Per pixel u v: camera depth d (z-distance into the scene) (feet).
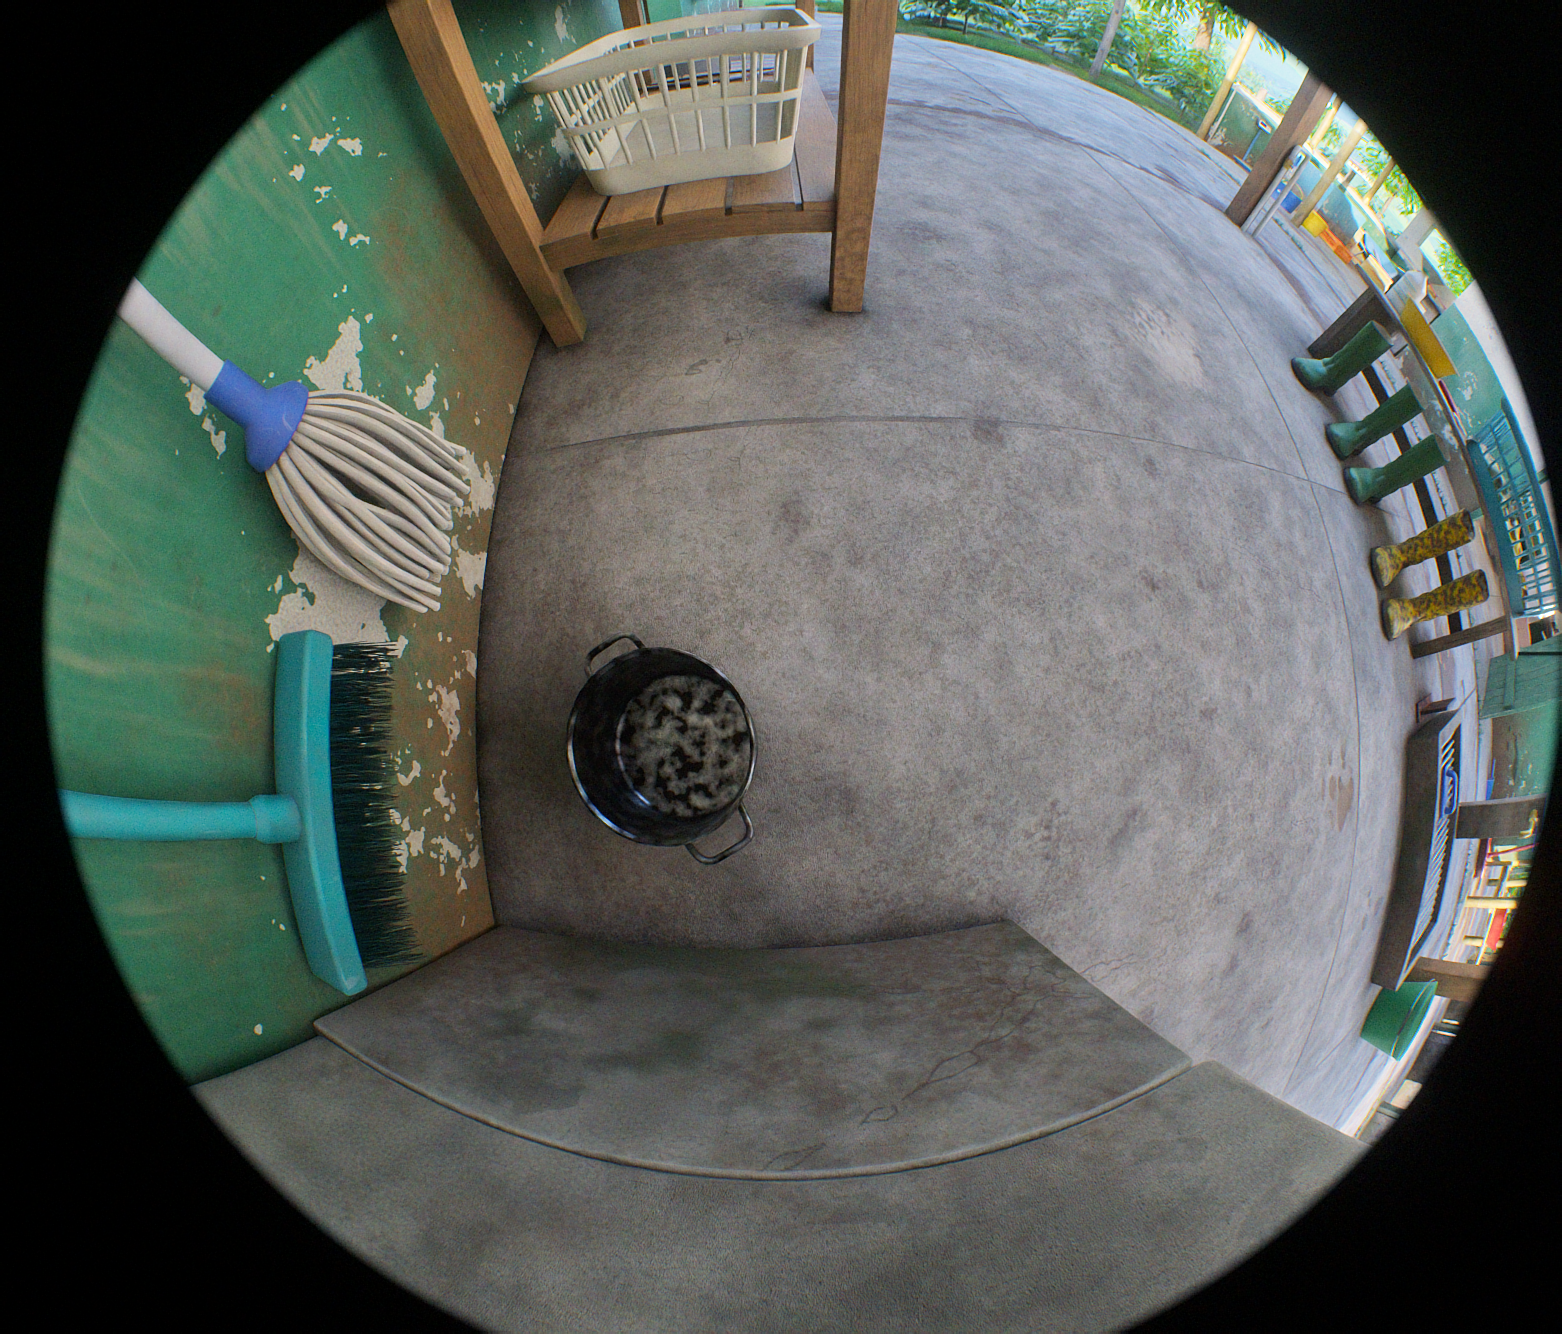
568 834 1.725
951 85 3.516
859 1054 0.903
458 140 0.751
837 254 1.814
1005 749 1.797
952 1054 0.844
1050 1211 0.277
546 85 0.765
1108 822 1.729
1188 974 1.541
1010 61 4.785
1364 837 1.592
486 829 1.717
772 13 1.100
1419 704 1.725
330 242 0.579
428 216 0.991
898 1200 0.398
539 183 1.703
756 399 2.094
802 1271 0.239
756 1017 1.117
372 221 0.714
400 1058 0.548
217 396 0.329
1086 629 1.889
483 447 1.854
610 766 1.691
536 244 1.480
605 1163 0.464
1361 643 1.880
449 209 1.094
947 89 3.429
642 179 1.509
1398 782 1.645
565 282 1.855
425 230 1.016
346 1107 0.282
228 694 0.566
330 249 0.596
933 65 3.911
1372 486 1.935
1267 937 1.535
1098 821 1.731
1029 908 1.666
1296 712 1.799
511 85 0.946
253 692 0.660
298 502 0.677
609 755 1.712
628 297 2.267
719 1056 0.906
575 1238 0.240
